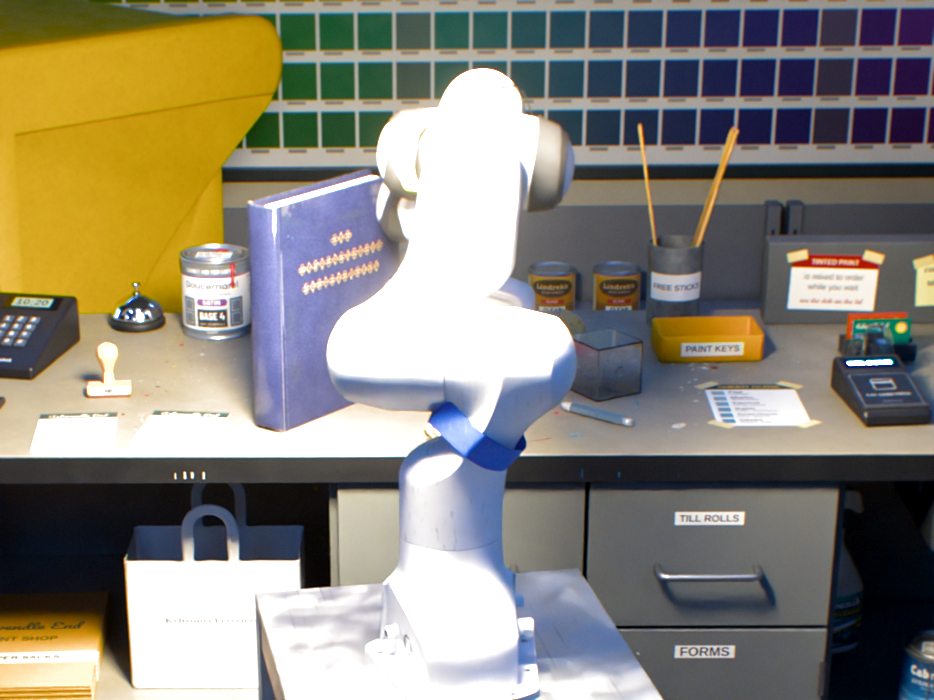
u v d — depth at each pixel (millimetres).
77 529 3527
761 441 2823
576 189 5001
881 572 3528
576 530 2845
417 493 2253
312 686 2293
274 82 3770
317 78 4877
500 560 2300
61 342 3184
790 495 2818
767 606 2885
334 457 2794
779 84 4860
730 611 2890
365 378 2204
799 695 2941
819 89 4863
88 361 3173
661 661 2923
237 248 3278
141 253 3691
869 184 4981
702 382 3049
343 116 4912
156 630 3045
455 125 2306
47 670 3071
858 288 3274
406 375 2192
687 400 2978
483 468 2232
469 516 2253
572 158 2414
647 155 4934
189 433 2872
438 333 2185
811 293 3279
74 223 3571
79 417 2937
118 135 3582
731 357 3129
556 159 2387
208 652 3058
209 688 3083
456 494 2239
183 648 3056
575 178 4945
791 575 2866
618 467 2792
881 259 3254
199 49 3630
